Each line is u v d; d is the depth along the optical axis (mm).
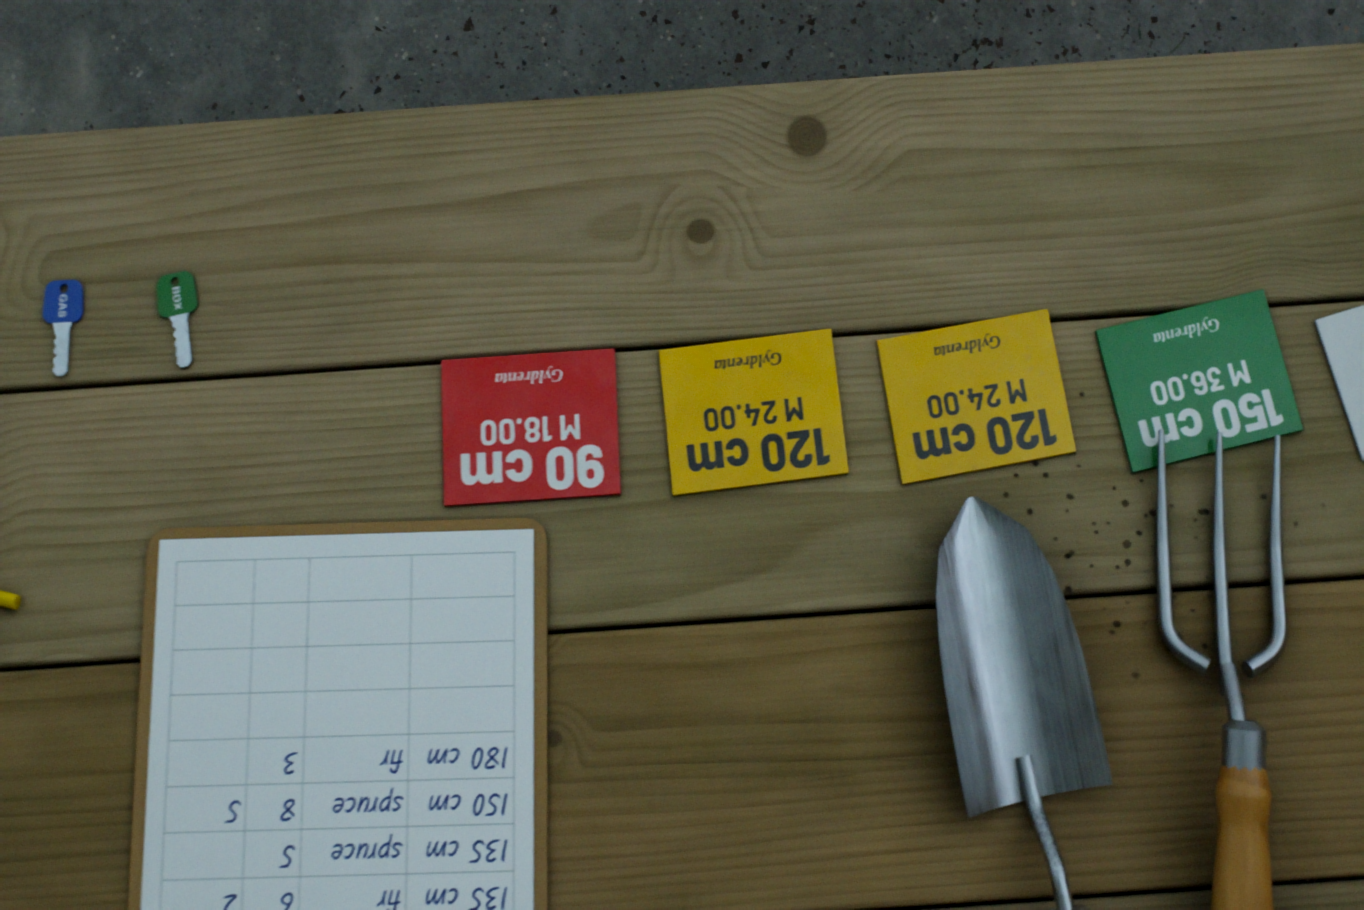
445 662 873
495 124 946
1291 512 887
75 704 876
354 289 925
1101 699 867
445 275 926
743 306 919
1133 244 923
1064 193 930
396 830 855
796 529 890
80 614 887
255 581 885
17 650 883
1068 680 851
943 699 869
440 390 911
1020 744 859
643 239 929
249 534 892
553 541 891
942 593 857
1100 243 923
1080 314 915
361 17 1864
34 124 1842
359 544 888
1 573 893
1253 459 894
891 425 900
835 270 922
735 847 854
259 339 919
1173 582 880
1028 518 889
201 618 881
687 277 923
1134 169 933
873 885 848
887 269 922
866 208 930
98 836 861
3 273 931
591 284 923
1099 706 866
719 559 887
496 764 861
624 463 900
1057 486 893
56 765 869
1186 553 883
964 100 944
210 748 866
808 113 944
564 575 887
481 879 848
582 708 871
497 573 884
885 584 883
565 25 1857
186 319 921
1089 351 909
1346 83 942
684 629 879
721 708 870
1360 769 857
